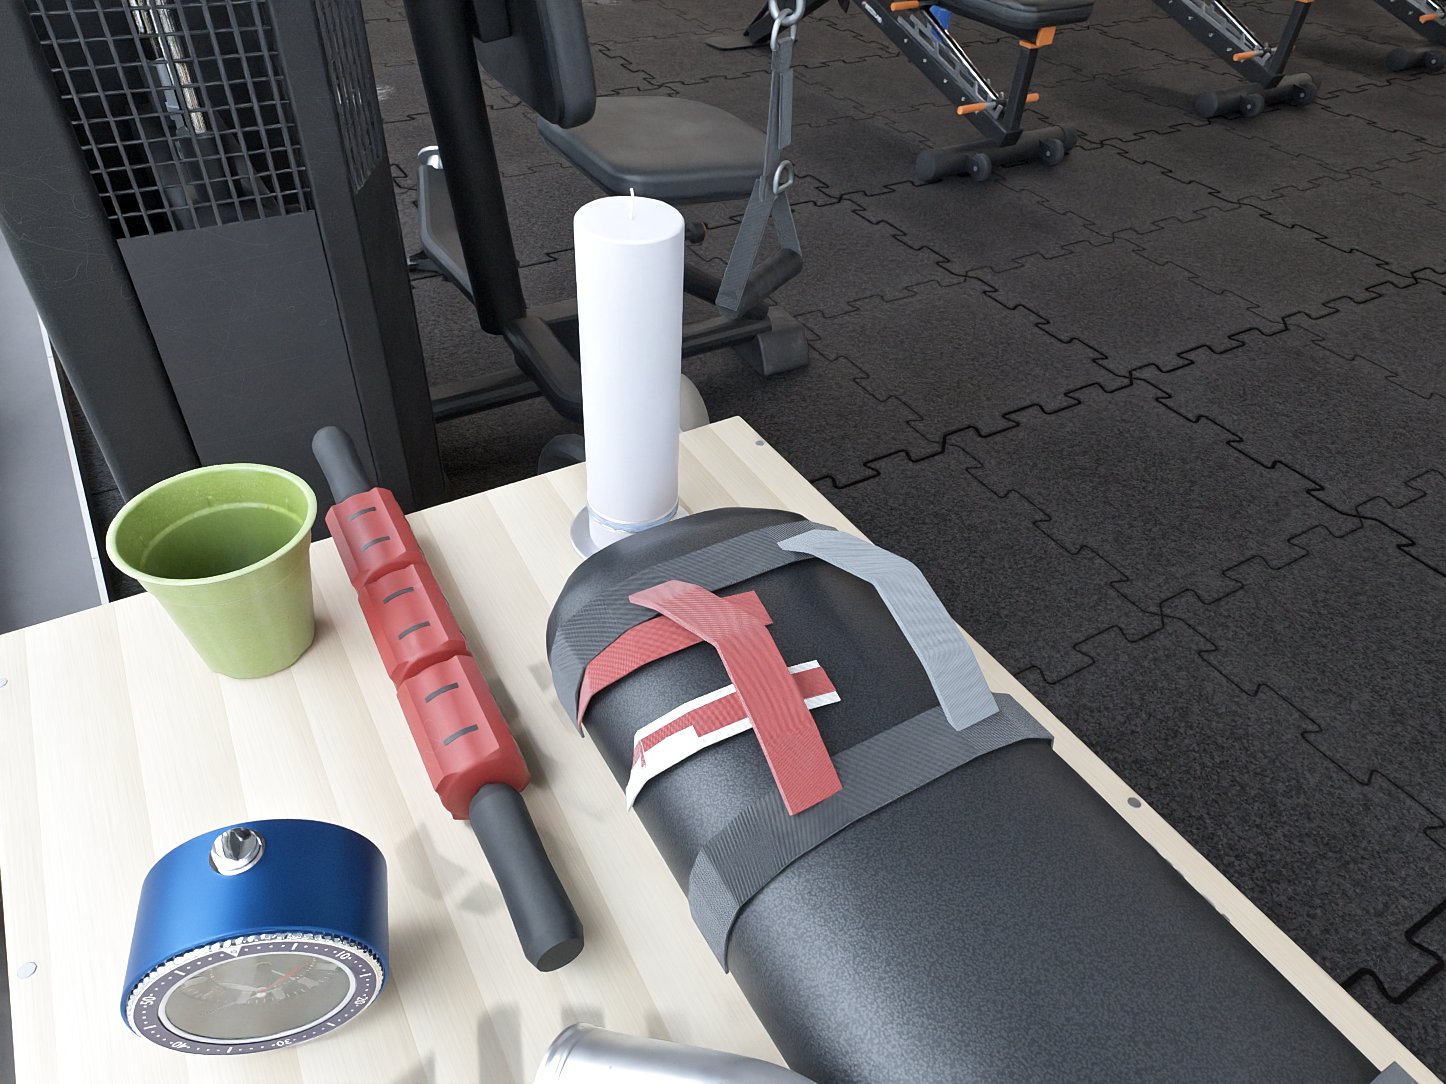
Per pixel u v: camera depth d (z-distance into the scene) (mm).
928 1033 410
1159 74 3660
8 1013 943
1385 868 1197
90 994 511
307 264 993
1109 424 1892
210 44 1172
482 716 584
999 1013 412
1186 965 435
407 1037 502
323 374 1070
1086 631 1469
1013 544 1610
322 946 443
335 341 1055
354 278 1024
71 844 572
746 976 470
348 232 993
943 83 2921
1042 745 539
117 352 948
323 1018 484
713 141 1563
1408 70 3836
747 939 463
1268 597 1547
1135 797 635
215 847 446
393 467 1183
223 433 1051
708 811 496
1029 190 2760
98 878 558
